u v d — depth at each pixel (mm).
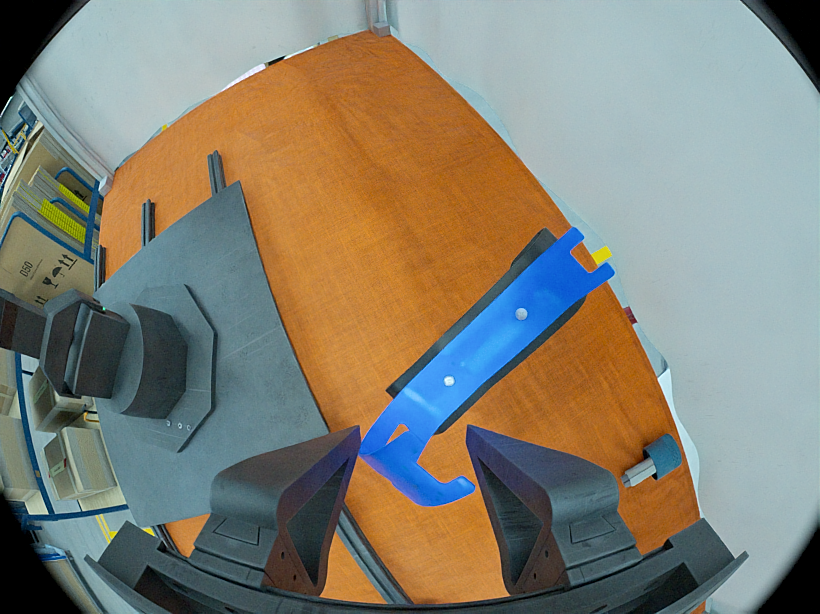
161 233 357
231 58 438
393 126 422
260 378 303
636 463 291
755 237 141
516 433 310
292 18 418
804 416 97
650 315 311
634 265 319
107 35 172
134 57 271
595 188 321
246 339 315
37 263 590
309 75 471
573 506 58
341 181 396
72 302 155
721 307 204
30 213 437
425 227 374
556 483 64
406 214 380
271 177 403
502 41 311
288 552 58
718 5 52
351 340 340
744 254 159
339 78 463
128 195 419
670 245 250
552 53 240
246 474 65
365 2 443
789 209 96
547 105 295
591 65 208
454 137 414
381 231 374
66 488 521
